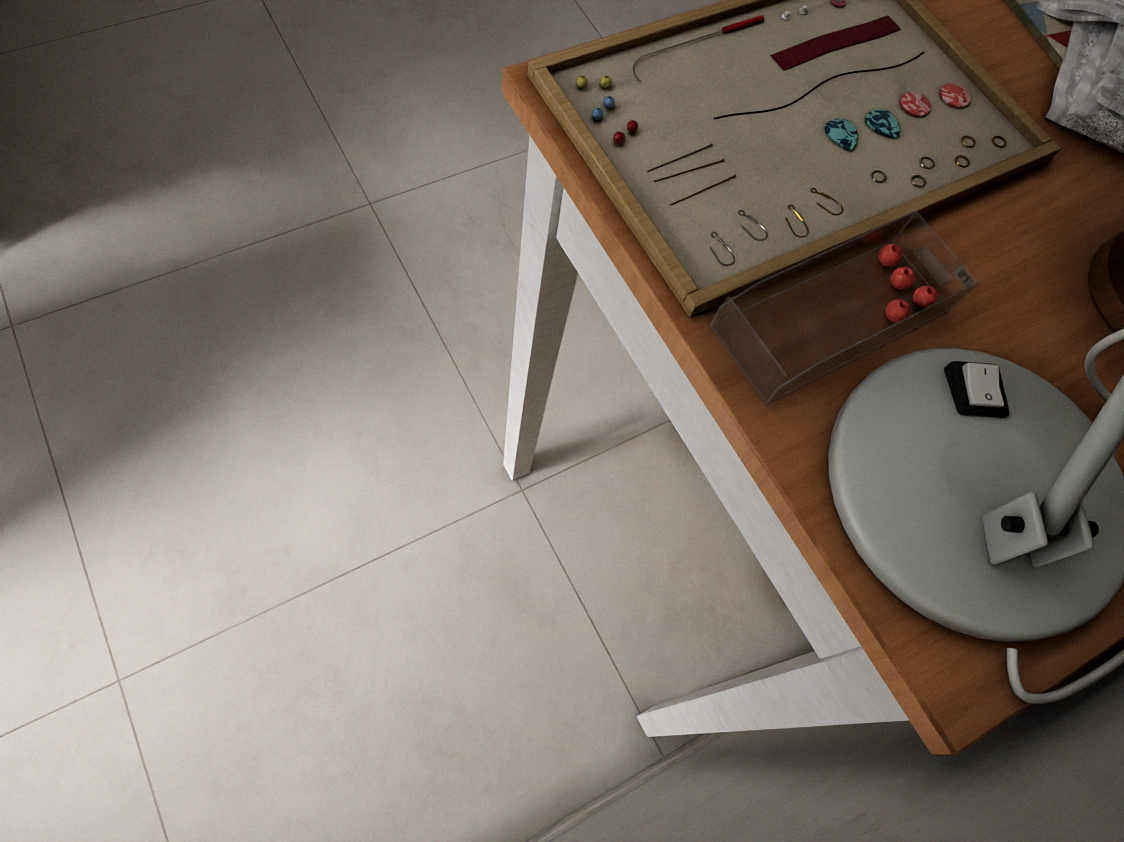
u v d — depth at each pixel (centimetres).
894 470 39.9
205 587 107.4
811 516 40.6
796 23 55.7
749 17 55.5
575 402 124.5
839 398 43.7
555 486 118.2
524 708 104.7
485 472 118.1
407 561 111.4
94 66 144.3
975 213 50.5
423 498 115.6
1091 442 32.9
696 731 81.1
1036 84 56.2
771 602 113.8
